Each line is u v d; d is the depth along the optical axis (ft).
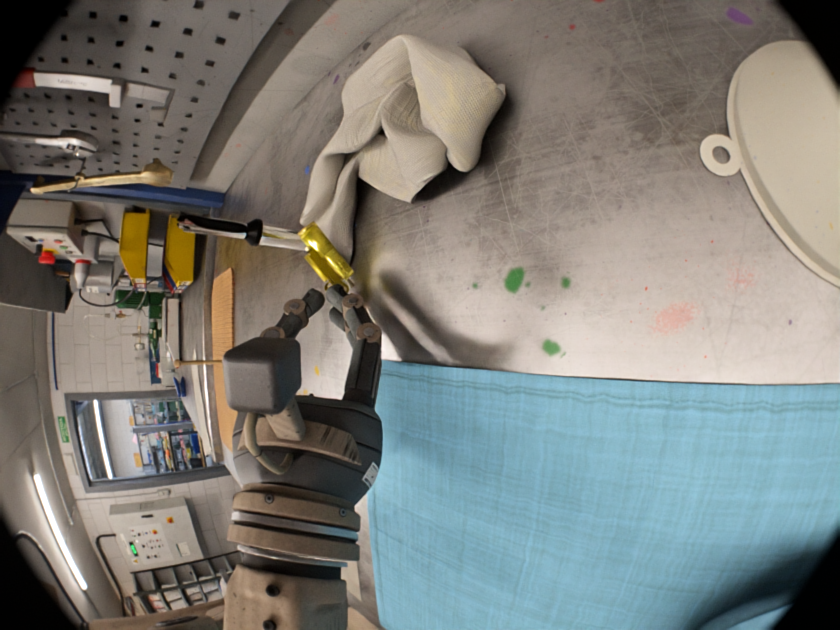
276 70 0.931
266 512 0.316
